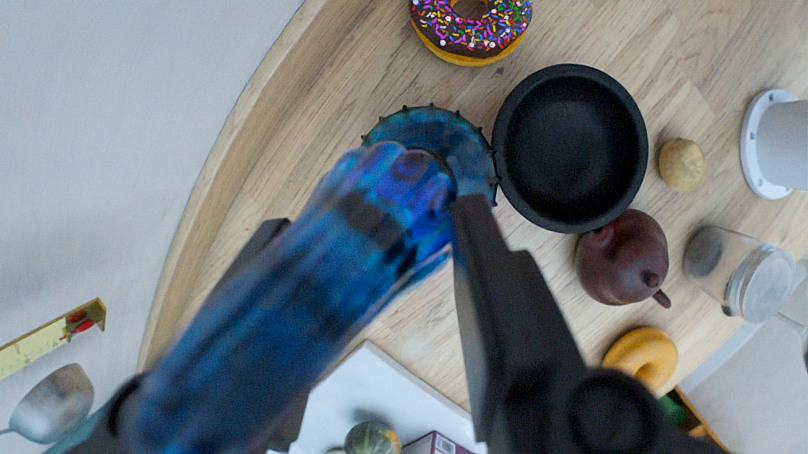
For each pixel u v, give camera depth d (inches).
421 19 7.83
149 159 7.20
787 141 5.67
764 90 6.80
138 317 12.25
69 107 3.93
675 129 8.34
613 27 8.00
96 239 6.87
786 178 6.15
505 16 7.24
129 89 5.09
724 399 33.87
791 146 5.53
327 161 11.27
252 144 10.60
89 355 9.48
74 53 3.36
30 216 4.23
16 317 4.79
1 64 2.25
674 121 8.28
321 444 14.89
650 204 9.22
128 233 8.24
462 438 12.68
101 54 3.89
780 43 6.02
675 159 7.52
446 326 12.01
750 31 6.38
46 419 4.60
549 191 9.02
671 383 10.60
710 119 7.85
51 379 5.27
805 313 27.63
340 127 10.86
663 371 9.06
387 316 12.42
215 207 11.43
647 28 7.68
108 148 5.56
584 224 7.69
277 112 10.45
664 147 8.10
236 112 9.00
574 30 8.38
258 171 11.97
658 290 8.12
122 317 10.76
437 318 11.99
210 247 13.56
